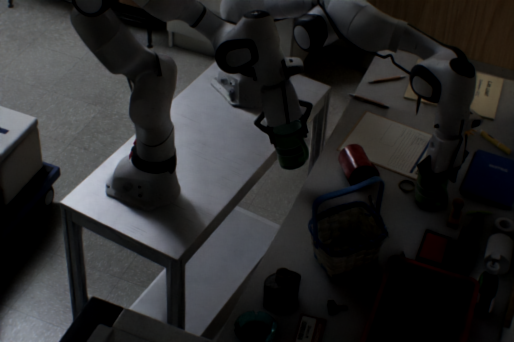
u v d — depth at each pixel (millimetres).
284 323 2248
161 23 5019
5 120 3630
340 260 2293
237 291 3239
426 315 2284
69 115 4357
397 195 2627
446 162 2468
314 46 2605
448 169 2487
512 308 1803
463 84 2318
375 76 3078
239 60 2383
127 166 2649
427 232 2496
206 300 3180
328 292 2332
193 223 2619
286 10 2703
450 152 2453
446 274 2217
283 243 2457
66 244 2753
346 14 2513
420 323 2263
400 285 2285
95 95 4488
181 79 4626
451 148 2446
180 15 2387
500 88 3046
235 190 2735
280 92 2458
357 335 2230
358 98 2970
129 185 2641
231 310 3249
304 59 4811
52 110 4381
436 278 2234
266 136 2939
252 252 3366
